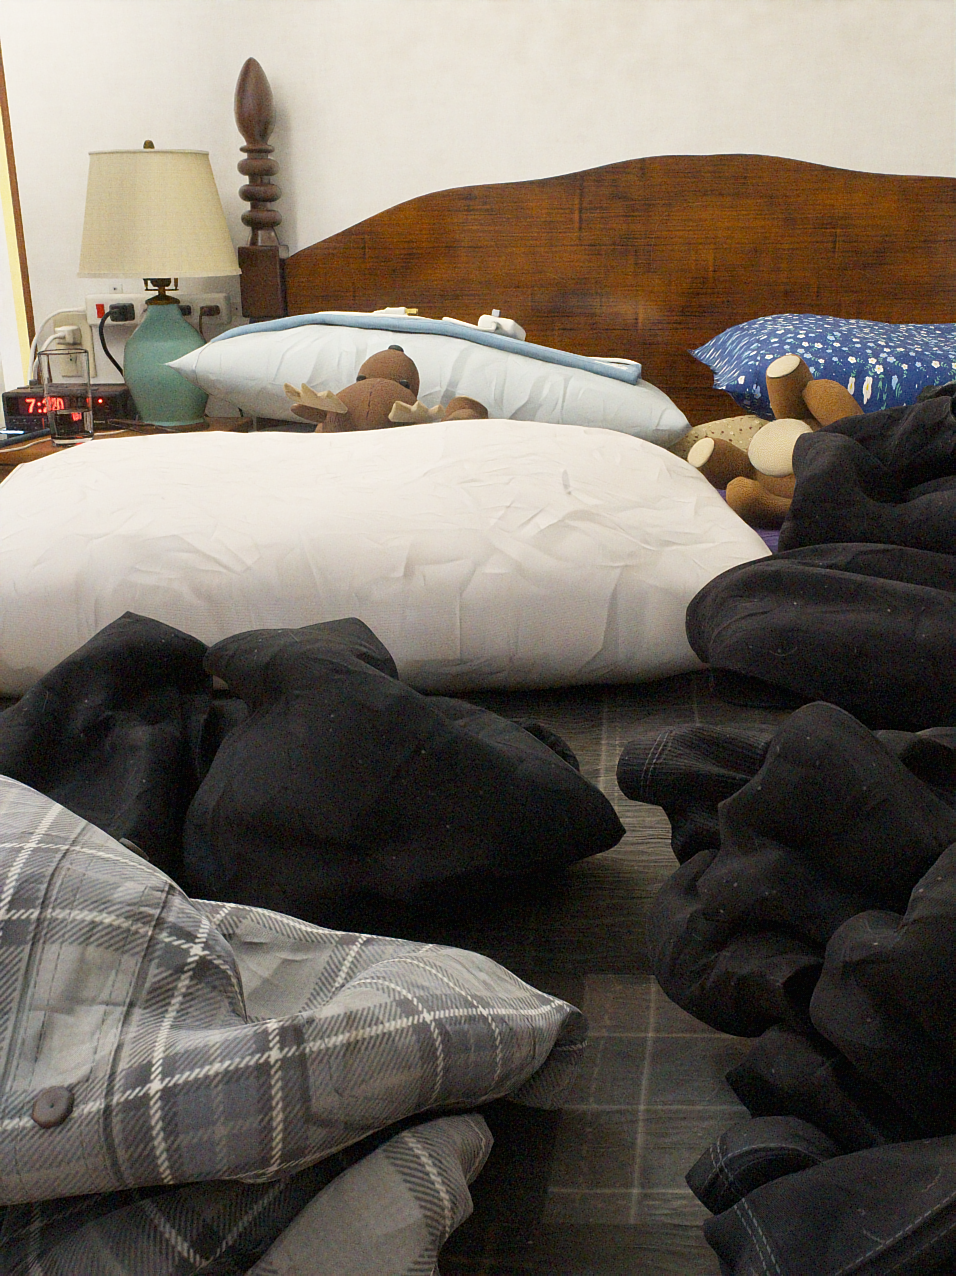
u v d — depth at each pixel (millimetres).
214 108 2089
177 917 386
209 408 2247
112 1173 330
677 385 2076
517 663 854
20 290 3181
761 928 466
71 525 881
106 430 2073
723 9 1951
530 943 595
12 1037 351
